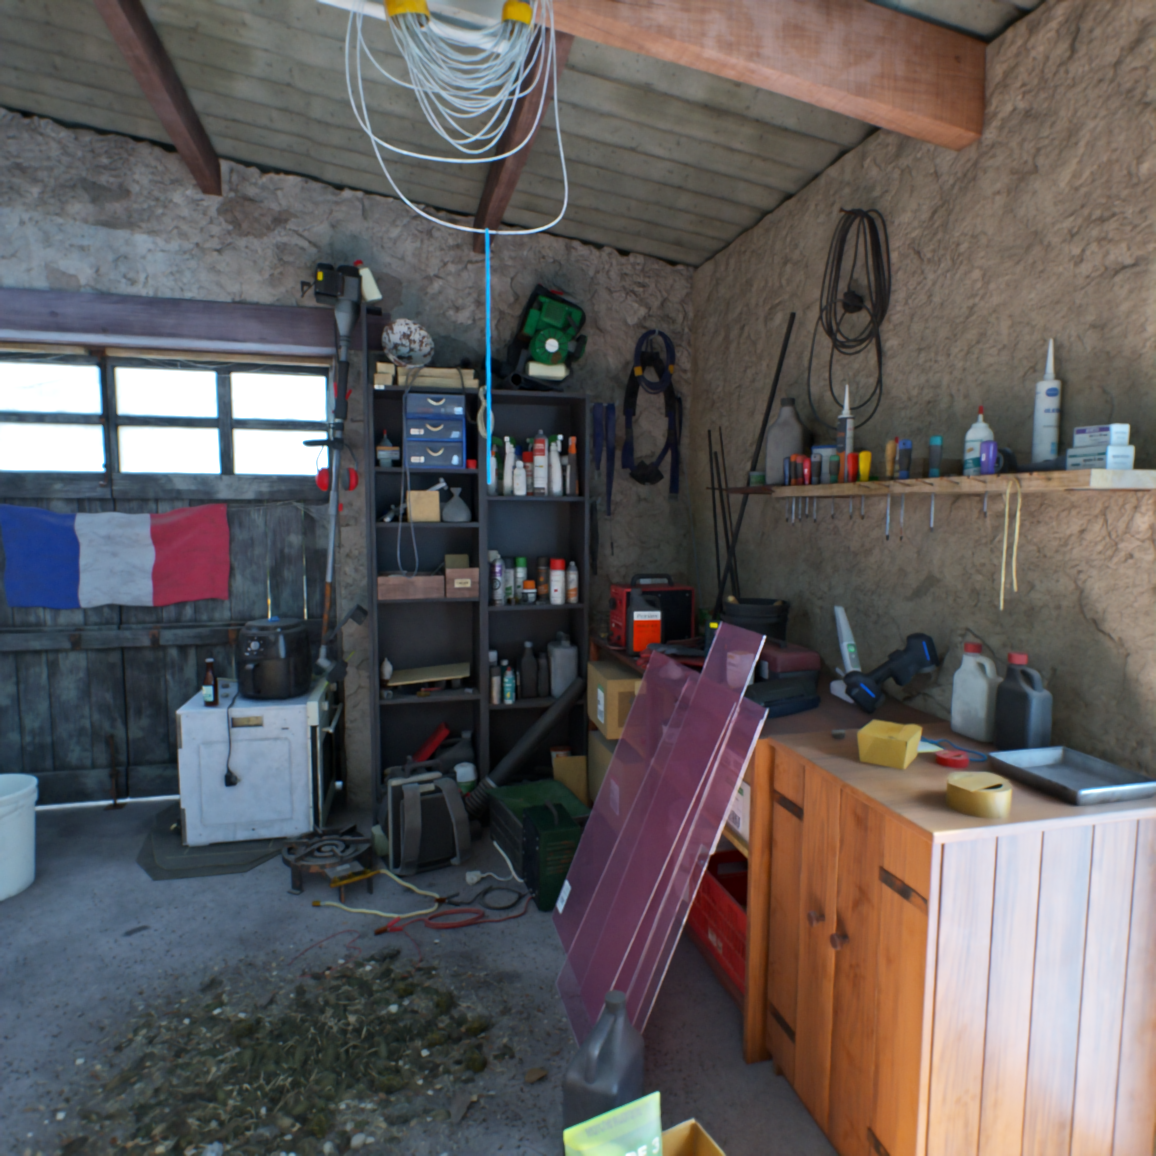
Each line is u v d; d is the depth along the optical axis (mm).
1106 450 1453
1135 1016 1429
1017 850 1321
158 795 3589
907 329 2195
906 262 2194
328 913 2613
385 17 1585
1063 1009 1383
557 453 3338
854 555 2455
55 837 3206
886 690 2304
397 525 3124
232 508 3579
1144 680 1515
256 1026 2035
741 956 1979
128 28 2047
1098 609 1615
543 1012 2104
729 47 1719
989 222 1884
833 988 1583
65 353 3306
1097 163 1598
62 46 2453
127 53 2160
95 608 3476
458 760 3426
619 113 2409
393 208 3323
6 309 2982
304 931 2501
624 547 3733
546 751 3666
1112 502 1579
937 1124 1335
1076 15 1642
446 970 2293
